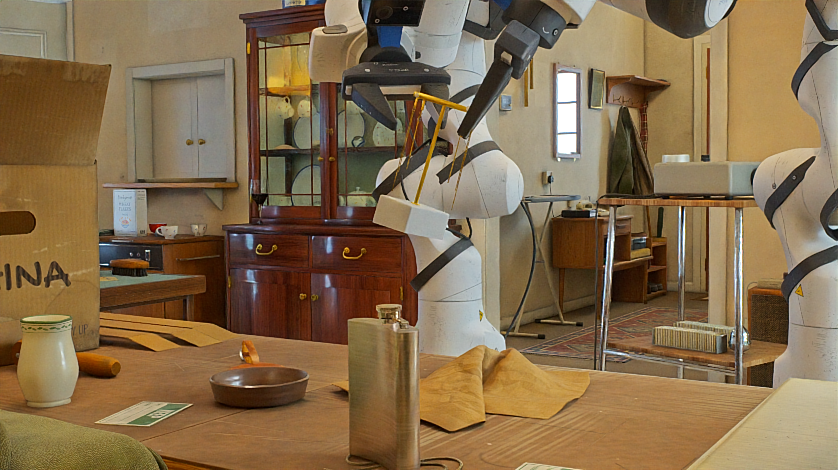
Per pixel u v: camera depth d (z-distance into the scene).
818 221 1.376
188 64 5.099
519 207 6.554
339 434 0.962
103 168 5.506
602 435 0.949
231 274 4.419
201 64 5.050
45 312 1.376
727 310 3.696
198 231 4.872
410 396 0.810
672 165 2.805
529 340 5.989
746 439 0.846
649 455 0.880
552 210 6.878
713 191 2.702
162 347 1.450
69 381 1.092
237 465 0.860
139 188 5.314
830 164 1.319
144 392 1.157
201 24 5.056
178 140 5.364
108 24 5.429
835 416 0.922
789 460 0.782
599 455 0.881
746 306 3.657
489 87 1.002
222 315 4.961
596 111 7.631
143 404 1.089
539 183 6.803
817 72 1.352
